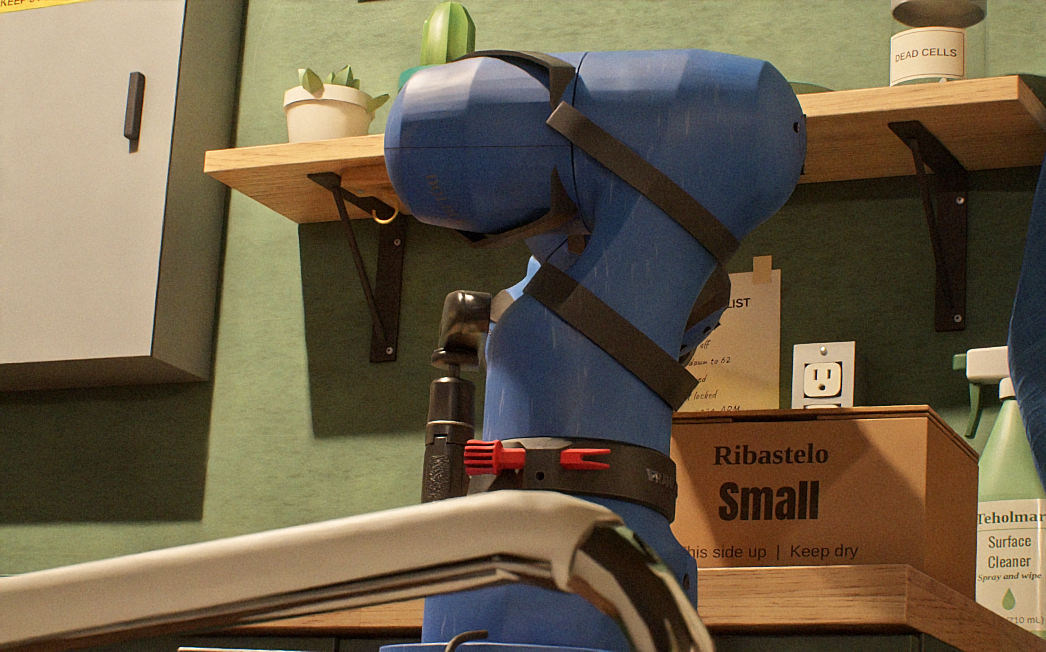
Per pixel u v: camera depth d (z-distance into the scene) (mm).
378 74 2779
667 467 1575
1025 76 2468
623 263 1573
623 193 1583
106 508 2793
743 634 1882
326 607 657
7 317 2771
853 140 2404
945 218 2463
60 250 2763
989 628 1967
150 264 2708
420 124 1630
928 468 1917
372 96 2775
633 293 1575
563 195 1609
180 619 672
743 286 2539
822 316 2498
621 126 1591
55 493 2826
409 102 1640
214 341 2785
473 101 1620
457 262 2682
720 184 1583
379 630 1974
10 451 2865
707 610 1854
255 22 2864
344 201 2685
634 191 1580
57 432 2844
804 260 2520
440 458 2088
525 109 1610
